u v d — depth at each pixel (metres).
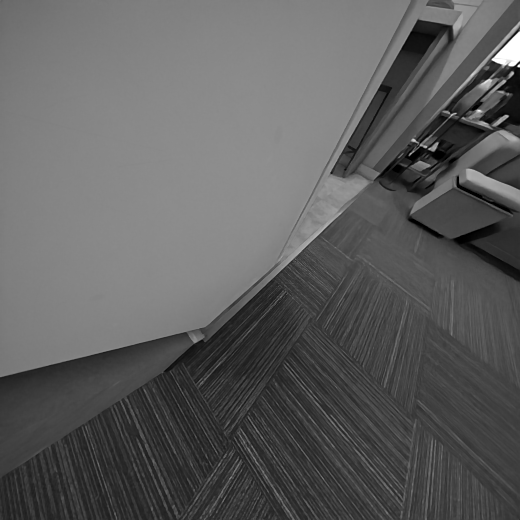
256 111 0.086
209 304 0.330
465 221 0.994
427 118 1.075
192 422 0.416
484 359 0.671
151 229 0.091
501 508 0.424
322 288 0.733
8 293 0.062
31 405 0.114
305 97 0.105
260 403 0.463
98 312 0.107
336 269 0.815
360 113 0.191
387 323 0.688
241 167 0.108
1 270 0.056
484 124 1.113
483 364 0.657
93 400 0.165
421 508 0.399
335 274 0.795
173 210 0.093
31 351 0.090
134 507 0.330
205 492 0.356
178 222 0.102
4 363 0.083
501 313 0.845
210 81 0.061
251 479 0.379
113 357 0.199
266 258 0.433
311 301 0.685
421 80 0.999
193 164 0.081
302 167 0.181
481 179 0.883
